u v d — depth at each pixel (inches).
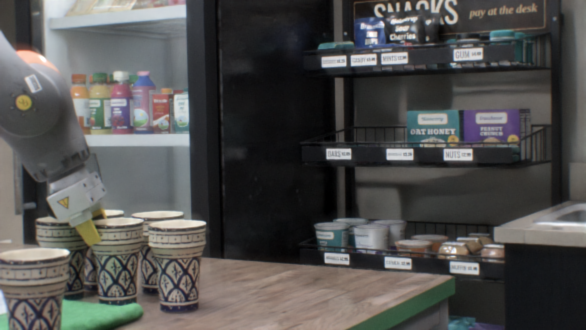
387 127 101.33
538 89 94.90
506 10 93.93
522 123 90.35
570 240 69.97
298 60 97.29
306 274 66.50
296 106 97.03
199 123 83.66
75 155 55.15
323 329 49.42
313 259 92.84
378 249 89.22
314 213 100.61
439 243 92.00
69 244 57.47
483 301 99.31
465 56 84.90
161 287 54.39
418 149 87.04
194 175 84.29
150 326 50.93
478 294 99.56
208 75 83.44
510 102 96.51
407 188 103.22
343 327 49.79
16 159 93.05
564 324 71.36
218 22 85.01
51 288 42.84
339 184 107.72
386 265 88.59
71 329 47.41
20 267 42.14
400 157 88.04
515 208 96.88
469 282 100.02
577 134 93.10
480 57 84.16
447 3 97.19
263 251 91.76
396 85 103.20
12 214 183.51
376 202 105.34
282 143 94.67
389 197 104.44
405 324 57.81
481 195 98.75
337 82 107.09
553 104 91.80
